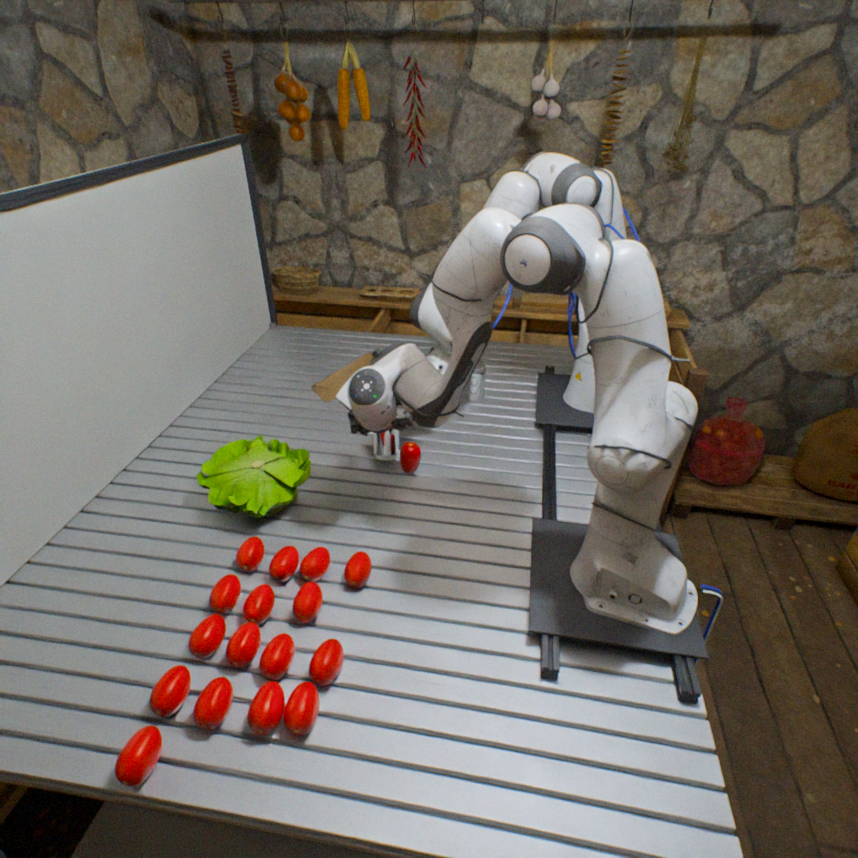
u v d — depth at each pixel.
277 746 0.872
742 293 2.534
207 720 0.867
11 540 1.148
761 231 2.389
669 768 0.846
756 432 2.557
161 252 1.515
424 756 0.858
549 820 0.789
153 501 1.345
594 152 2.350
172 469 1.448
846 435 2.453
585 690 0.946
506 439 1.557
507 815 0.794
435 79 2.321
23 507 1.167
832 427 2.499
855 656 2.054
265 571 1.164
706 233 2.432
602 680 0.961
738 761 1.750
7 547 1.141
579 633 0.994
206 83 2.498
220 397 1.750
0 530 1.121
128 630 1.047
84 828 1.610
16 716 0.917
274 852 1.357
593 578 1.021
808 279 2.453
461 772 0.840
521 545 1.221
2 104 1.628
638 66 2.172
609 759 0.856
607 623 1.012
